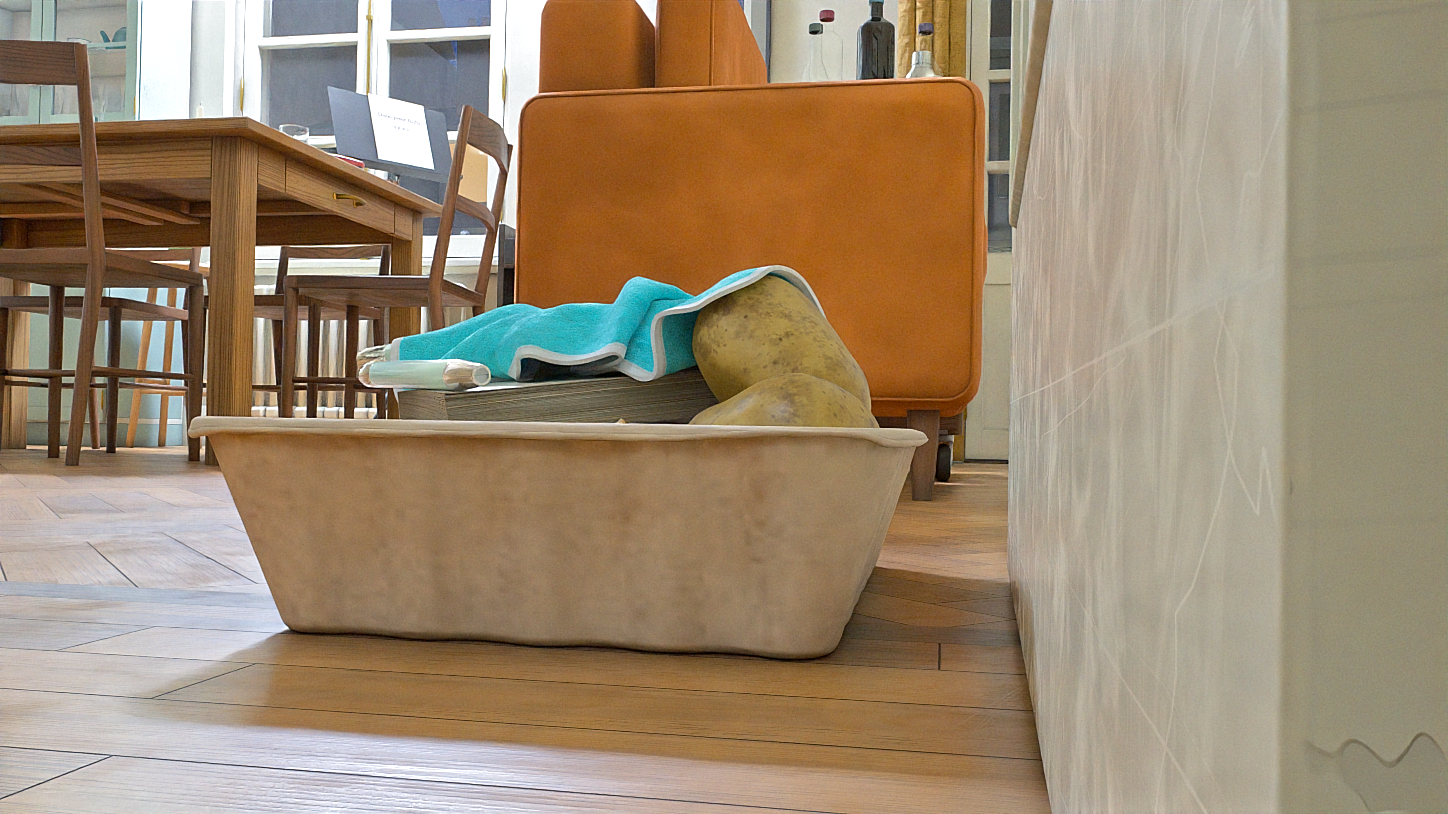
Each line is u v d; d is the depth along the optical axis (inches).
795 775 12.11
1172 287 3.92
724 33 70.16
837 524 17.44
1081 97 7.98
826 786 11.75
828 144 62.92
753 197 63.66
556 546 18.38
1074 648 7.87
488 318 25.43
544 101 66.47
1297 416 2.46
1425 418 2.39
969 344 61.79
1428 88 2.40
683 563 18.04
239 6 179.94
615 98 65.64
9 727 13.43
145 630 19.84
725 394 20.65
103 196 115.41
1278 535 2.50
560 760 12.50
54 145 101.50
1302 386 2.46
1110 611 5.65
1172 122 3.98
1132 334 4.97
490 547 18.68
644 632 18.48
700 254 64.28
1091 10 7.30
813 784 11.81
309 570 19.29
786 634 18.02
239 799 11.01
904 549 36.42
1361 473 2.42
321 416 167.88
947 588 27.25
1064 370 9.26
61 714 14.07
